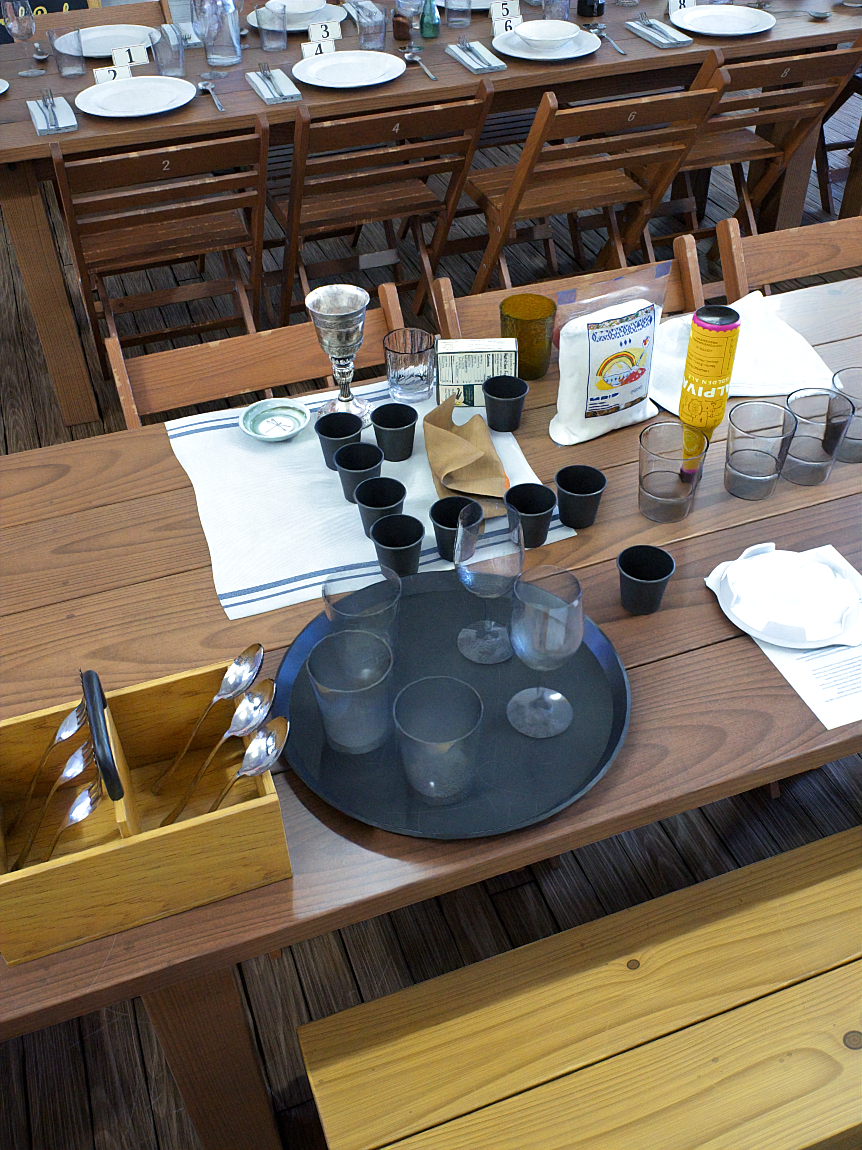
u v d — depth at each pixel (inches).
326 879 37.10
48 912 33.82
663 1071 44.04
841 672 43.82
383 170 100.26
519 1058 44.56
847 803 75.17
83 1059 62.77
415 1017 45.97
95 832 38.35
